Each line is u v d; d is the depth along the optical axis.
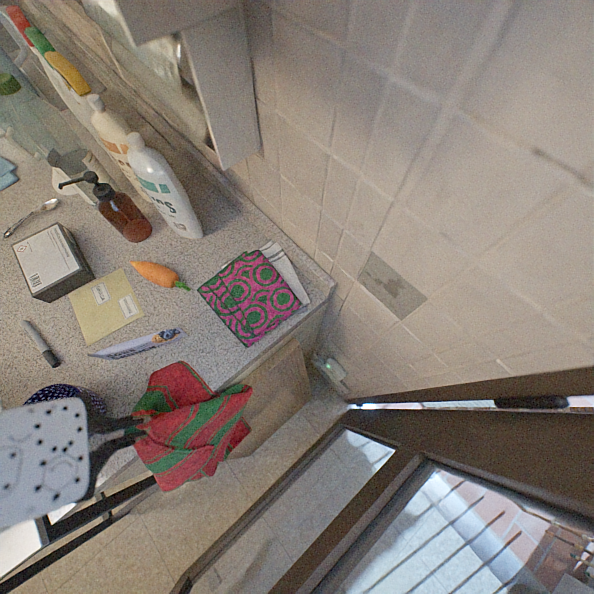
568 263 0.197
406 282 0.368
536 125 0.164
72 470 0.262
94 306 0.566
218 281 0.573
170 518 1.146
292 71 0.285
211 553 0.975
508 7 0.145
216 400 0.472
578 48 0.134
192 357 0.522
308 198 0.423
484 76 0.169
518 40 0.148
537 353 0.268
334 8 0.212
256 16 0.276
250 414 0.755
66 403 0.281
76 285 0.576
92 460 0.287
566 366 0.252
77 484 0.262
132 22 0.234
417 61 0.192
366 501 0.431
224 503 1.164
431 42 0.179
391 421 0.662
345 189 0.338
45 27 1.020
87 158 0.558
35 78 0.901
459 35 0.166
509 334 0.281
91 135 0.781
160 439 0.380
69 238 0.602
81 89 0.530
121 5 0.223
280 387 0.779
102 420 0.311
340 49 0.231
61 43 0.974
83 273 0.563
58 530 0.481
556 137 0.161
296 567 0.427
